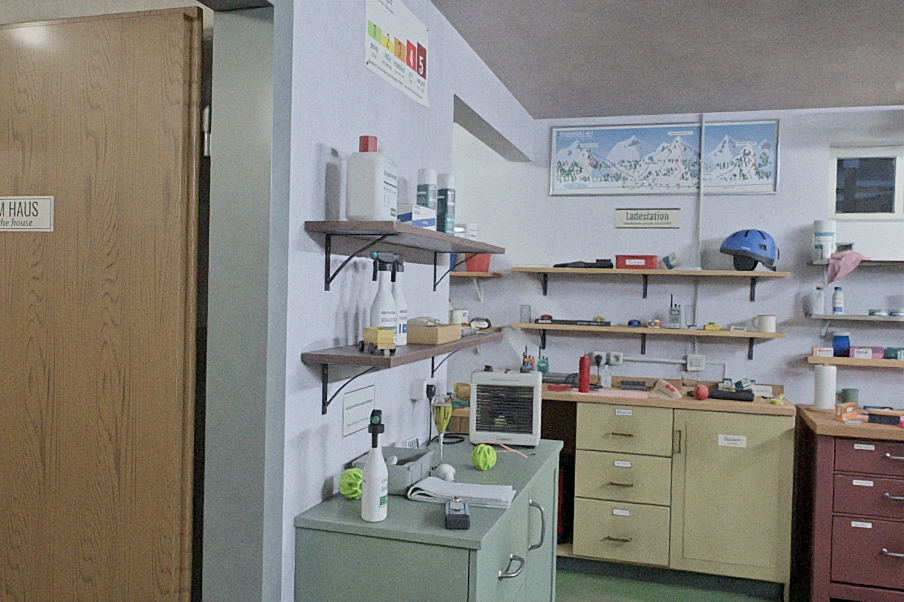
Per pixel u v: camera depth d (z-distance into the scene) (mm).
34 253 1716
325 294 1824
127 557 1651
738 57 3004
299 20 1666
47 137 1703
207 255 1736
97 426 1671
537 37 2825
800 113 3813
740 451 3473
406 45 2284
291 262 1663
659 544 3582
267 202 1567
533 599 2278
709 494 3513
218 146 1599
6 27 1760
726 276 3920
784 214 3839
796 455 3833
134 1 1787
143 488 1638
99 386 1668
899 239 3692
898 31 2665
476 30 2765
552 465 2499
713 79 3321
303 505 1748
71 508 1693
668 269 3892
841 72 3170
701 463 3522
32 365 1720
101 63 1659
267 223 1567
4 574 1749
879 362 3594
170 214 1612
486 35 2817
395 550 1643
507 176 4245
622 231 4068
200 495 1747
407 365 2383
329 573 1689
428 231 1866
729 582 3560
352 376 1988
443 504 1828
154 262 1624
